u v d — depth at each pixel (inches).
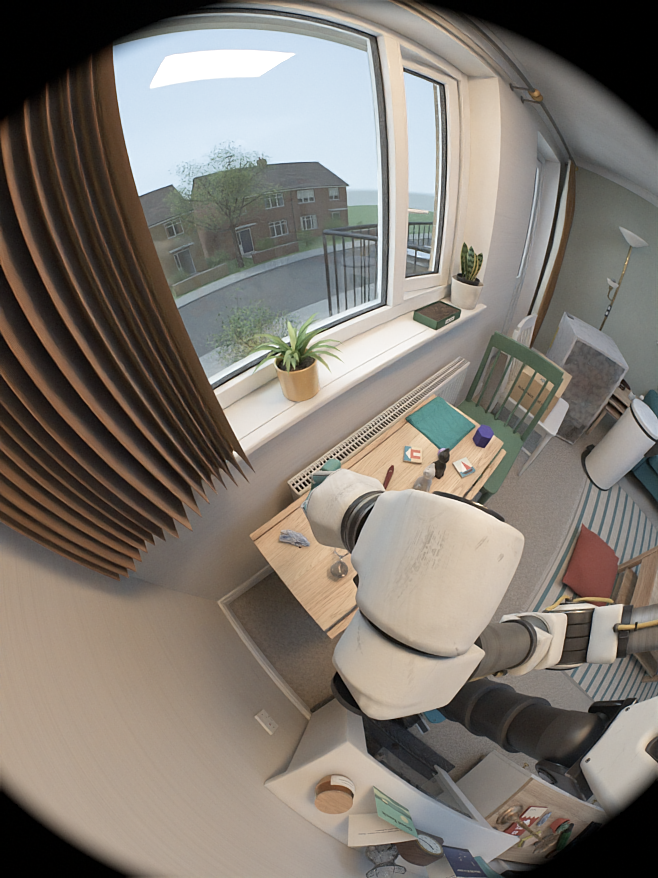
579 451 61.24
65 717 4.77
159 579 29.26
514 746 7.07
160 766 6.97
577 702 23.01
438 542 4.24
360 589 5.34
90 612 14.38
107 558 14.58
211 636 32.35
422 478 27.54
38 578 10.83
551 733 5.21
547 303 66.14
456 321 35.86
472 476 29.41
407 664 3.93
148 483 15.59
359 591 5.34
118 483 13.52
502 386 51.42
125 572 16.95
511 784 10.60
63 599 12.25
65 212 4.31
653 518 41.89
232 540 35.53
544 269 58.85
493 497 57.26
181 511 19.43
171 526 18.78
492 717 10.70
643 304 34.57
